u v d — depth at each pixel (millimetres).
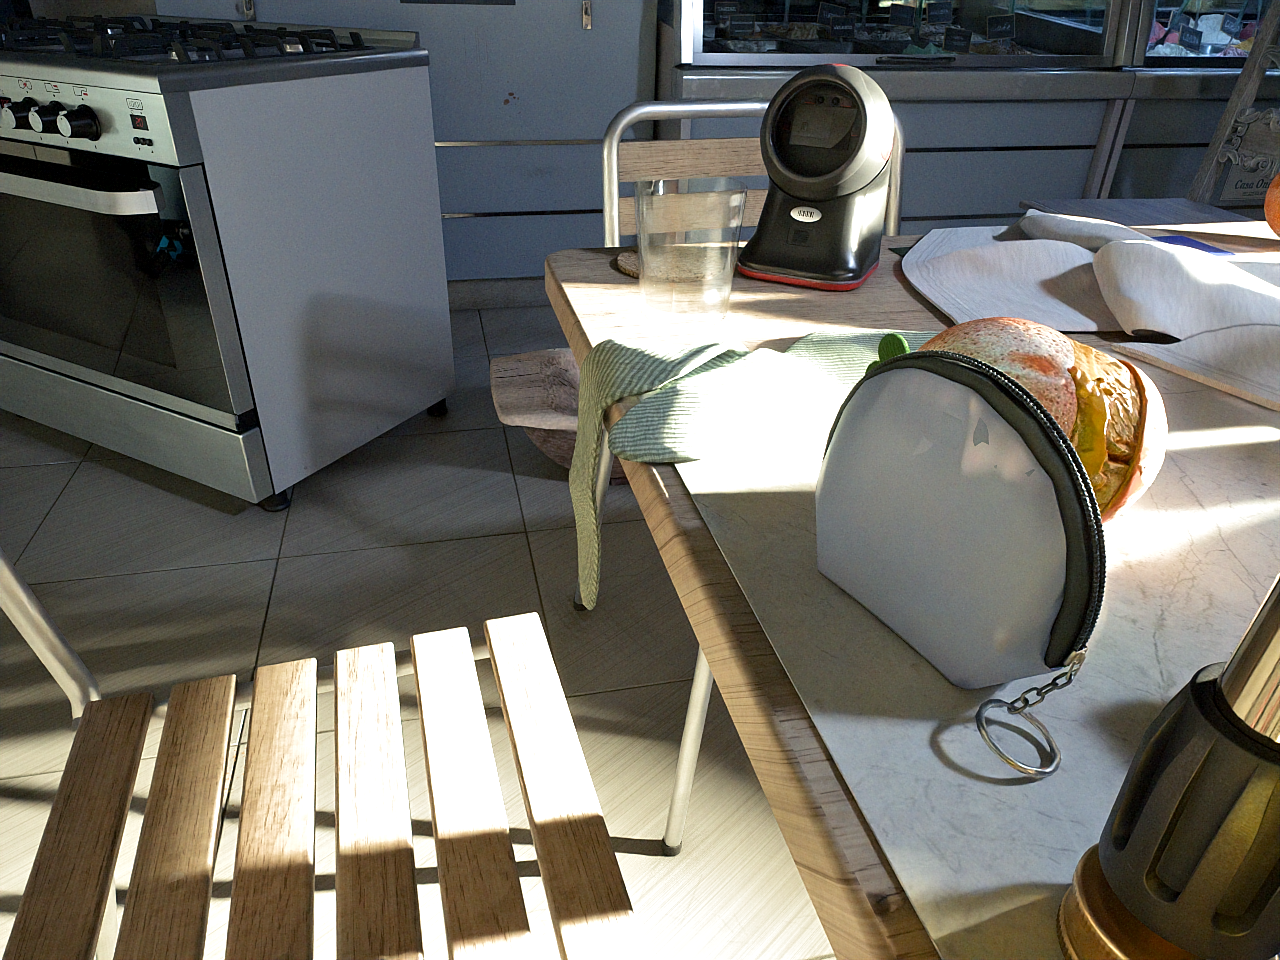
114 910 867
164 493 1772
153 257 1460
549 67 2428
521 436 2024
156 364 1593
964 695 280
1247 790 159
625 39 2436
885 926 213
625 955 514
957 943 208
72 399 1792
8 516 1687
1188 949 177
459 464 1903
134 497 1756
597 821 595
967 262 658
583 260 695
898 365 289
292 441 1679
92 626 1415
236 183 1428
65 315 1666
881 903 218
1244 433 449
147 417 1686
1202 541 361
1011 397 255
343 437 1799
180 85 1298
